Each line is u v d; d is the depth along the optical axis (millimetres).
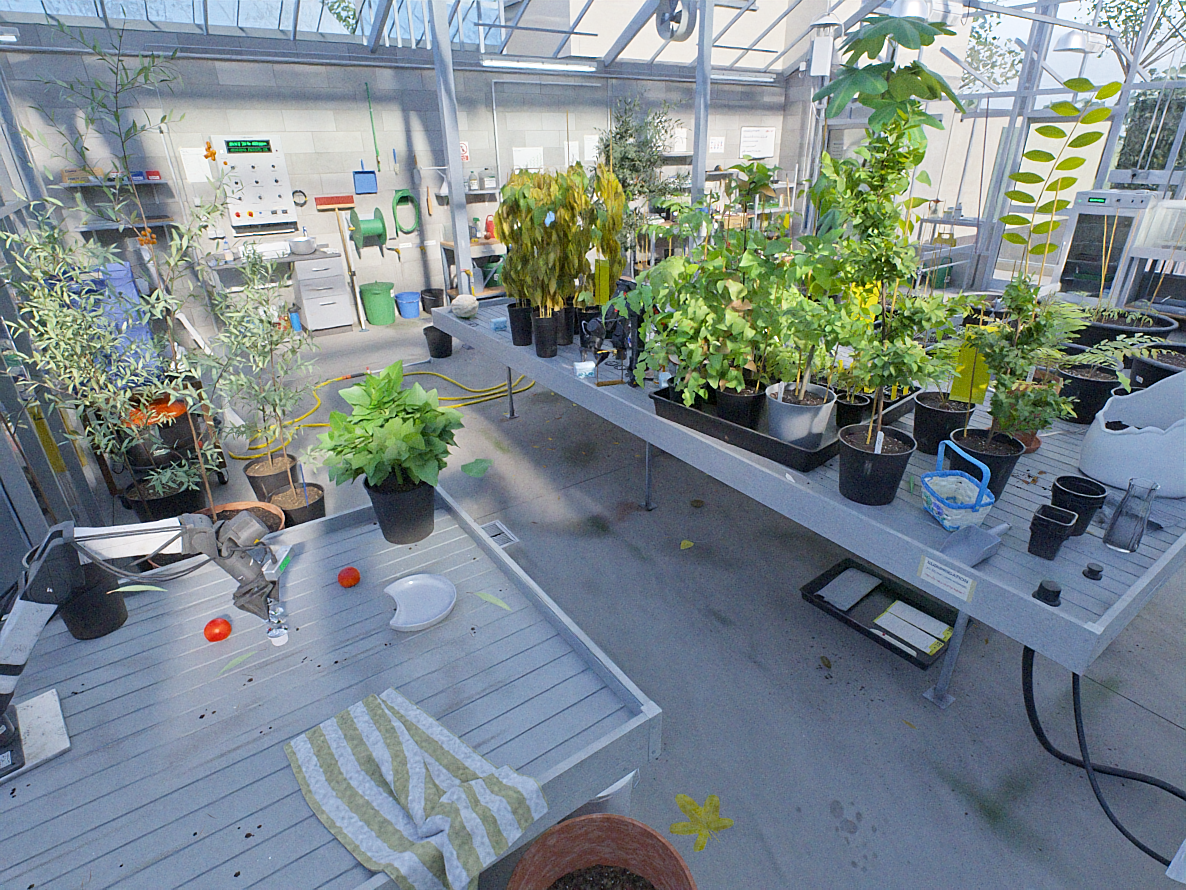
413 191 7182
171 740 1248
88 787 1155
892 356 1682
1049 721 2144
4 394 2367
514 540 3194
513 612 1578
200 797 1135
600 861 1507
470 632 1517
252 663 1432
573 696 1332
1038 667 2364
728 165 9732
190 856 1039
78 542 1171
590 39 7967
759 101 9650
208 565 1745
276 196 6237
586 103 8025
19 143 3942
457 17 8358
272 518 2673
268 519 2664
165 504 3091
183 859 1035
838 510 1922
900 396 2635
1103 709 2184
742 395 2372
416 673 1398
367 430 1663
